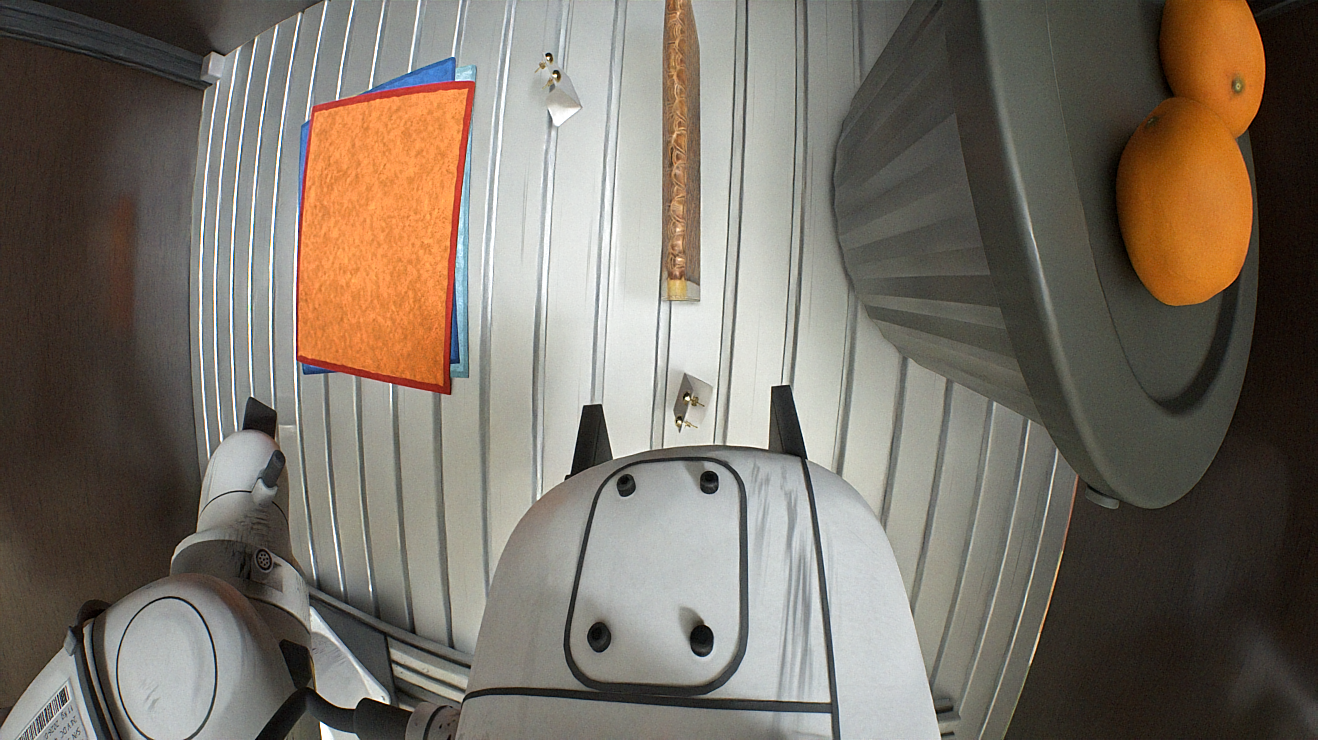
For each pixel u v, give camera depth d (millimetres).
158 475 354
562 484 70
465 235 347
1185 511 164
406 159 340
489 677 50
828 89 306
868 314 304
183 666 65
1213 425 83
